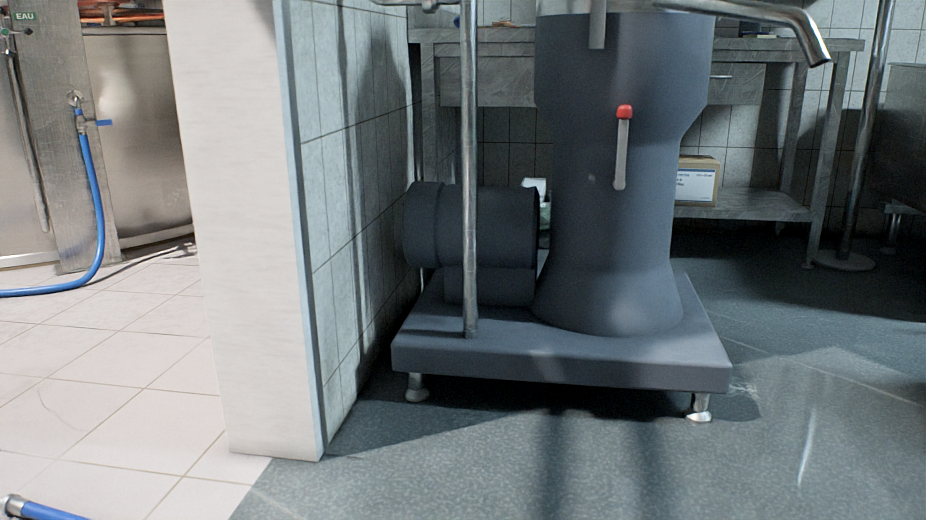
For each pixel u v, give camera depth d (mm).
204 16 1019
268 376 1228
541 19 1370
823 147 2223
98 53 2412
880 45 2154
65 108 2255
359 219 1473
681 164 2358
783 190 2665
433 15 2047
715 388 1346
